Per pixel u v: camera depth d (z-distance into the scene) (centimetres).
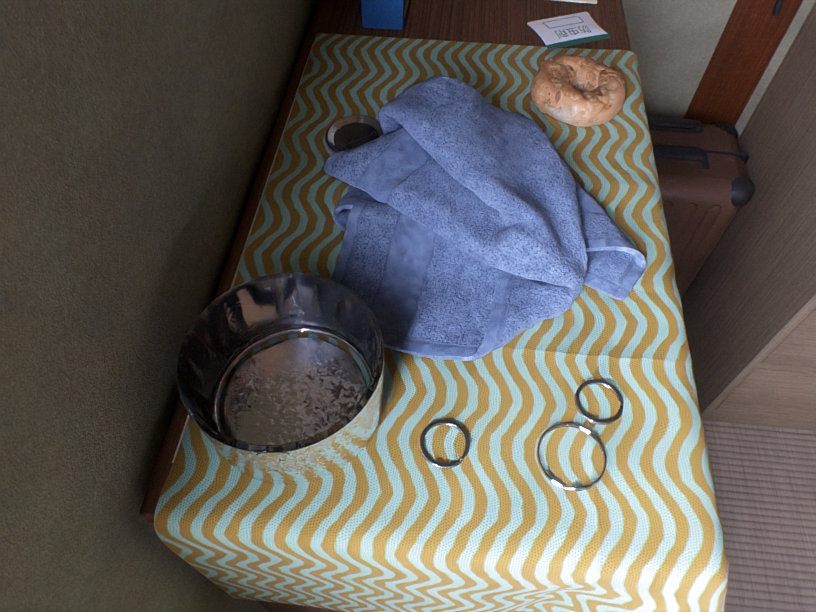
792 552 118.5
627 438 39.0
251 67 51.6
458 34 65.2
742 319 115.0
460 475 37.6
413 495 36.9
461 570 35.8
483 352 41.2
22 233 25.6
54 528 29.6
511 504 36.6
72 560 31.4
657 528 35.6
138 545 38.7
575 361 42.2
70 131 28.2
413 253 45.8
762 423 132.4
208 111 43.6
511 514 36.2
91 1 28.9
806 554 118.3
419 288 45.3
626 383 41.2
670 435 38.9
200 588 50.4
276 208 50.4
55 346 28.5
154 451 39.8
